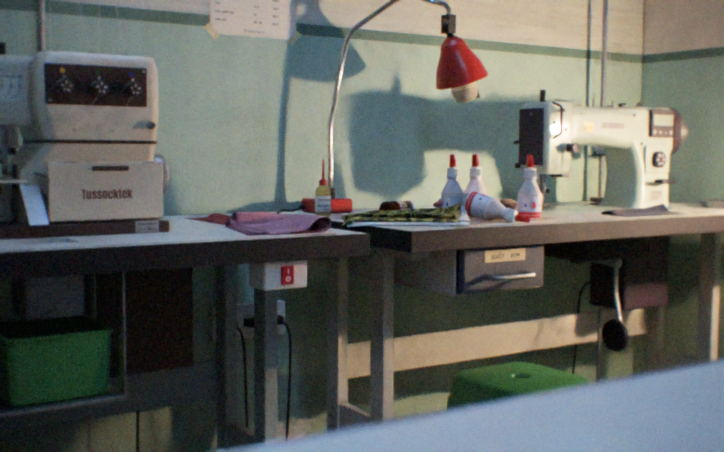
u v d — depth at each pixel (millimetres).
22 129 1568
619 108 2227
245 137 2046
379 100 2234
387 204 1948
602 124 2185
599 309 2388
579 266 2650
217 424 1868
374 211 1845
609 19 2647
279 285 1485
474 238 1683
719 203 2314
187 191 1980
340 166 2186
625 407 364
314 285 2170
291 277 1488
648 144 2267
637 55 2721
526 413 355
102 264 1310
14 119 1467
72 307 1385
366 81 2209
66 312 1381
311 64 2124
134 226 1521
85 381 1373
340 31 2160
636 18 2708
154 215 1540
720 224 2074
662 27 2667
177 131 1958
